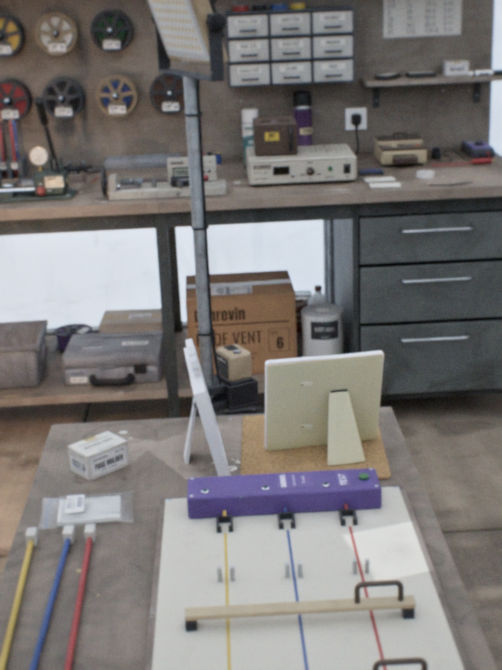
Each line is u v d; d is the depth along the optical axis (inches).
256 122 146.74
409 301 147.53
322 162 144.51
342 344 154.17
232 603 59.23
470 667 53.19
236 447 79.64
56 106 158.84
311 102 161.59
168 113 159.69
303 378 75.02
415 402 161.87
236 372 93.28
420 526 67.66
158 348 153.89
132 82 160.76
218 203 139.93
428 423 154.54
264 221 142.39
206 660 54.53
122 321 164.98
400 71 162.40
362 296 147.03
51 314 189.39
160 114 163.28
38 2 157.09
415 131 165.60
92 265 186.59
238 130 164.55
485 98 164.26
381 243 144.55
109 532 68.57
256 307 150.87
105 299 188.80
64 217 139.83
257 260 187.31
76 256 185.93
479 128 165.80
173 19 83.09
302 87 162.68
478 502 132.03
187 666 54.13
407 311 148.02
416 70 162.43
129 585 62.66
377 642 55.35
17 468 146.30
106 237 184.99
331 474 70.00
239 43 154.44
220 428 82.97
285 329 152.25
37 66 160.19
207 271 90.15
